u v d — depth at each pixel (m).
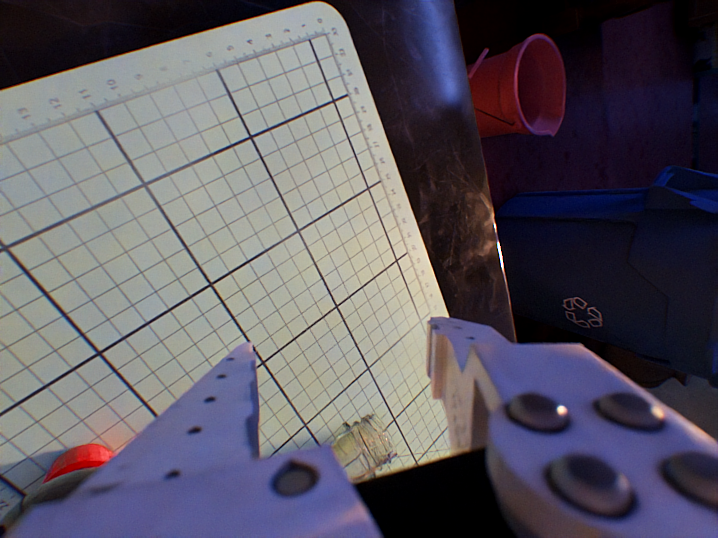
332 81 0.190
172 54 0.147
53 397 0.140
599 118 2.150
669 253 1.081
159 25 0.145
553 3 1.719
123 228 0.146
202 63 0.154
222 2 0.157
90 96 0.134
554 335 2.083
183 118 0.153
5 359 0.130
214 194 0.164
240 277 0.177
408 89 0.224
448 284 0.272
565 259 1.342
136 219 0.148
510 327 0.331
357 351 0.226
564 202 1.468
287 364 0.199
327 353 0.213
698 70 3.013
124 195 0.144
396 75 0.217
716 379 1.071
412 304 0.249
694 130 3.270
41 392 0.137
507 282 1.566
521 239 1.501
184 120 0.153
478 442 0.057
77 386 0.144
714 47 2.876
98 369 0.148
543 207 1.511
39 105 0.126
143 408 0.160
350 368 0.225
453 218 0.265
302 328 0.201
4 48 0.120
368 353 0.232
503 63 1.199
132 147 0.144
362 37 0.200
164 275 0.157
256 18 0.164
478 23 1.441
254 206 0.176
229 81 0.161
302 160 0.187
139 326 0.154
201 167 0.160
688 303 1.038
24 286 0.130
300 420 0.209
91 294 0.143
